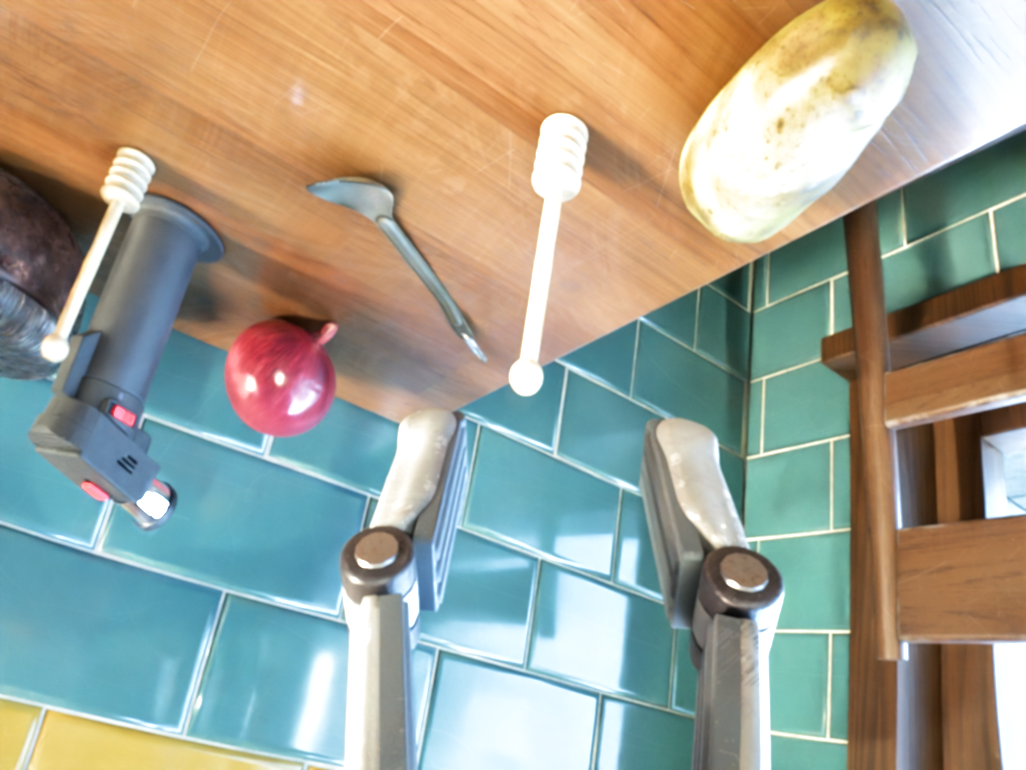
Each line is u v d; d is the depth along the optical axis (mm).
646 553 803
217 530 564
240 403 476
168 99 328
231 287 484
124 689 505
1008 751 653
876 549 601
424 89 290
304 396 476
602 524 778
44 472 507
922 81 238
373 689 89
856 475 785
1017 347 543
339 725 581
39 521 499
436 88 288
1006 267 707
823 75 185
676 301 928
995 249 726
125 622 515
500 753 654
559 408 782
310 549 599
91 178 400
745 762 80
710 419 913
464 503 692
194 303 520
